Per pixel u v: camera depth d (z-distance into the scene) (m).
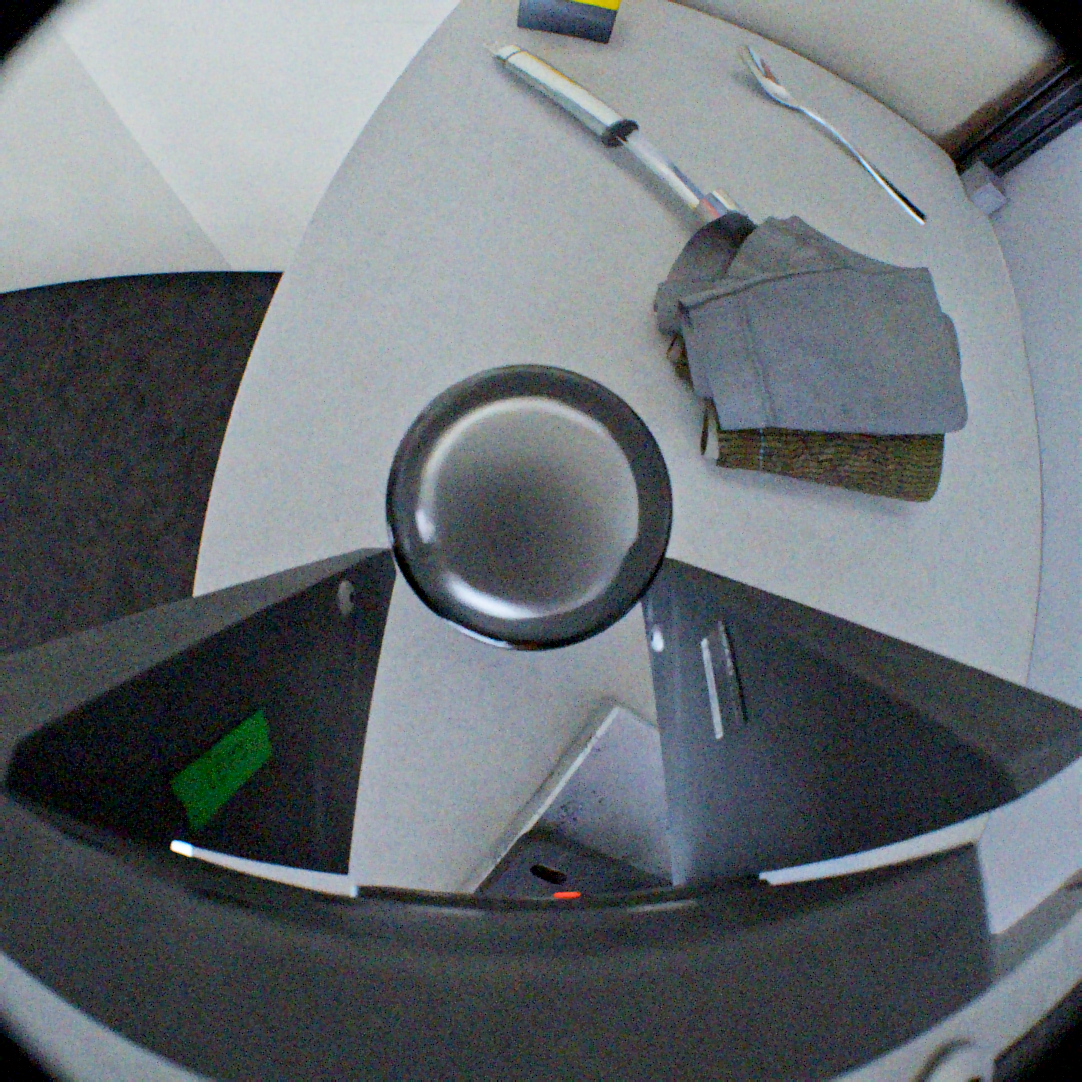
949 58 0.161
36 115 0.223
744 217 0.173
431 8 0.268
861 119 0.235
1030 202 0.196
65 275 0.725
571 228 0.192
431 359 0.181
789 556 0.197
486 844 0.175
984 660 0.217
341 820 0.070
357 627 0.085
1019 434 0.234
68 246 0.605
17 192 0.363
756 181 0.209
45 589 0.756
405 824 0.172
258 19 0.240
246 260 0.797
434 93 0.187
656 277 0.195
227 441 0.169
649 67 0.207
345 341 0.177
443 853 0.173
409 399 0.179
